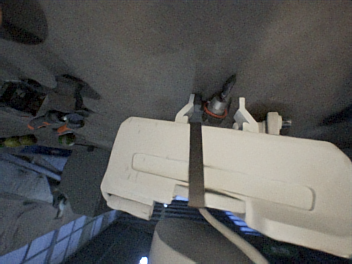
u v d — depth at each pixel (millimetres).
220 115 136
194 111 151
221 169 98
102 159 864
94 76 135
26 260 3129
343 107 156
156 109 200
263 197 87
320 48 89
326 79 115
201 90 145
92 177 835
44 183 2016
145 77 131
